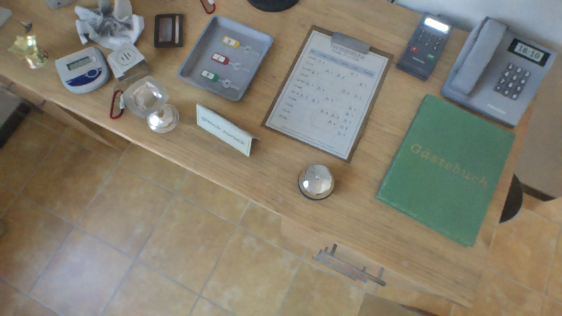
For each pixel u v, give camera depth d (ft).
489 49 2.652
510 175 2.650
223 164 2.683
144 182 5.196
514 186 4.331
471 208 2.489
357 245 2.496
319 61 2.943
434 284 2.415
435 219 2.466
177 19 3.064
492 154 2.612
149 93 2.516
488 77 2.758
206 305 4.678
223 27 3.054
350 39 2.965
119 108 2.830
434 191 2.527
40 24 3.080
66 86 2.803
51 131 5.449
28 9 3.130
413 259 2.466
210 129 2.725
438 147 2.630
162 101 2.423
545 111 3.533
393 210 2.572
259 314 4.642
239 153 2.710
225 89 2.869
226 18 3.008
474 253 2.477
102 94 2.869
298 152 2.711
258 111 2.818
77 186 5.180
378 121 2.789
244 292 4.726
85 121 4.132
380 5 3.133
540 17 2.693
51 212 5.067
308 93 2.851
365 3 3.140
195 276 4.791
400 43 3.011
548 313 4.637
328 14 3.105
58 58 2.974
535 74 2.710
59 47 3.007
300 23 3.076
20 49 2.851
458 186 2.538
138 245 4.919
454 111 2.720
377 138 2.745
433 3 3.025
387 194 2.521
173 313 4.649
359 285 4.750
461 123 2.689
